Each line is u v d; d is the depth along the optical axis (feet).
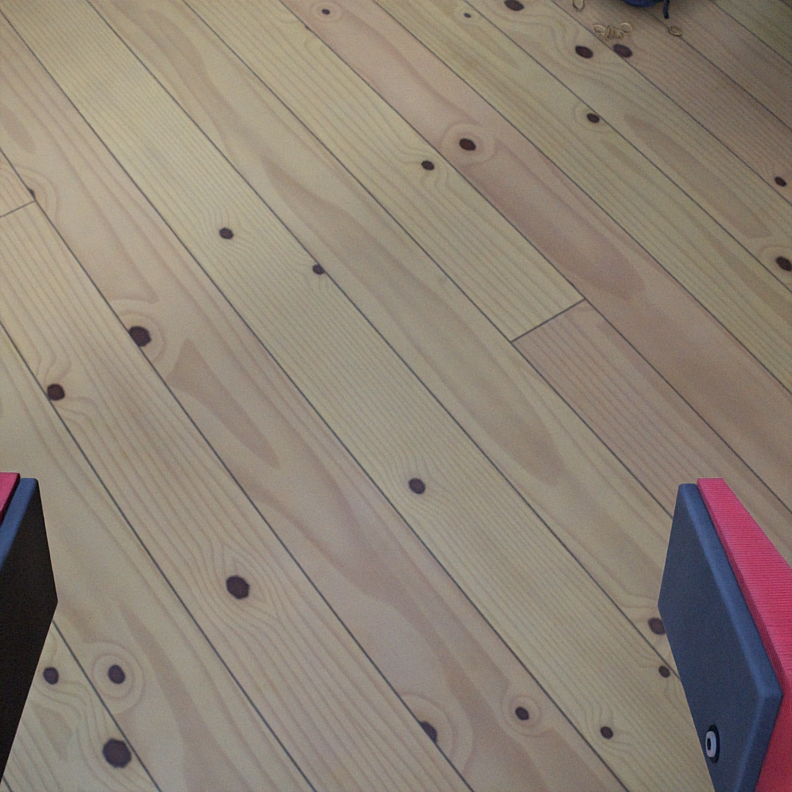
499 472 4.093
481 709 3.599
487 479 4.074
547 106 5.191
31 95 4.991
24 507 0.369
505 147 5.014
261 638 3.675
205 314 4.378
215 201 4.704
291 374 4.256
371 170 4.869
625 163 5.025
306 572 3.819
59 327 4.291
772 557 0.350
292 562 3.835
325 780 3.430
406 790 3.432
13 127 4.870
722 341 4.508
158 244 4.554
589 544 3.960
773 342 4.528
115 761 3.402
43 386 4.139
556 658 3.715
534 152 5.012
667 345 4.473
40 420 4.058
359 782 3.435
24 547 0.367
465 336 4.417
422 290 4.525
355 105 5.090
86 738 3.433
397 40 5.371
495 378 4.319
